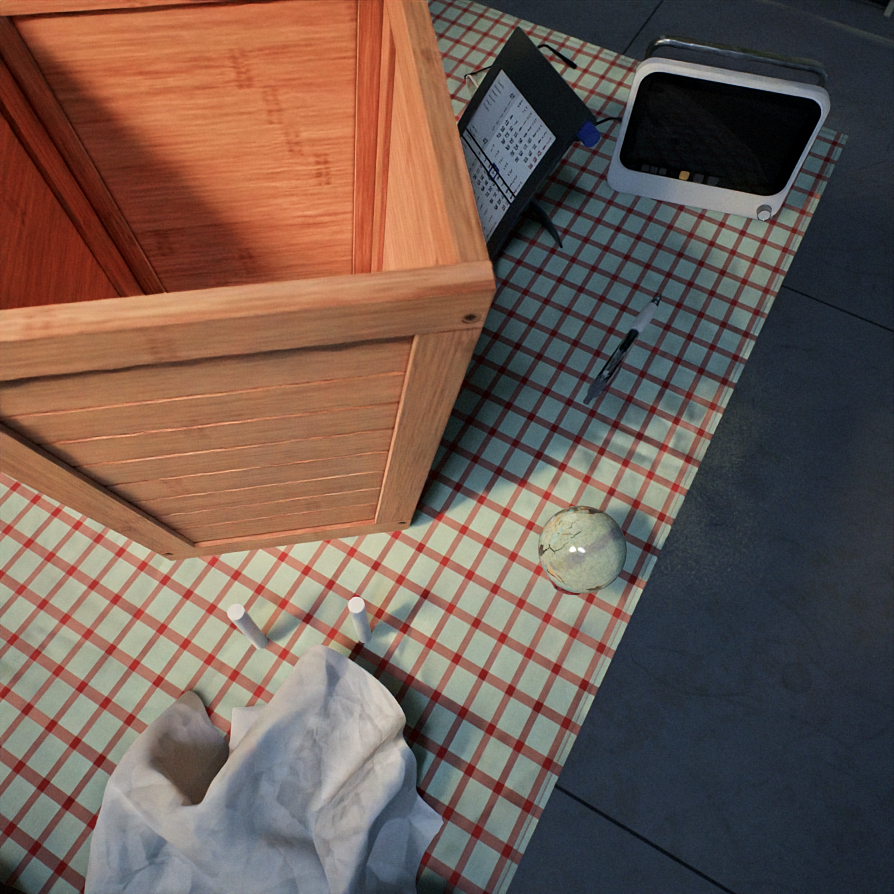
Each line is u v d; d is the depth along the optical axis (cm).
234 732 47.5
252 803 41.4
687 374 62.5
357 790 41.4
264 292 26.3
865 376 159.4
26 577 53.0
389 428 38.3
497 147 61.4
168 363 28.9
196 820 38.1
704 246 69.5
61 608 52.0
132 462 37.3
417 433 38.2
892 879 114.4
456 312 27.8
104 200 47.5
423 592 53.1
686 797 119.4
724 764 121.9
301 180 48.9
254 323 26.5
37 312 25.7
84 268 45.9
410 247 39.6
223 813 39.0
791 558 139.3
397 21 36.1
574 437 59.4
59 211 43.9
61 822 45.7
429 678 50.2
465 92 79.4
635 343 63.9
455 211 28.4
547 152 57.0
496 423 59.9
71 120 43.3
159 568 53.5
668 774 121.0
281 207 50.4
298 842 43.4
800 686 128.1
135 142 45.0
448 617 52.2
